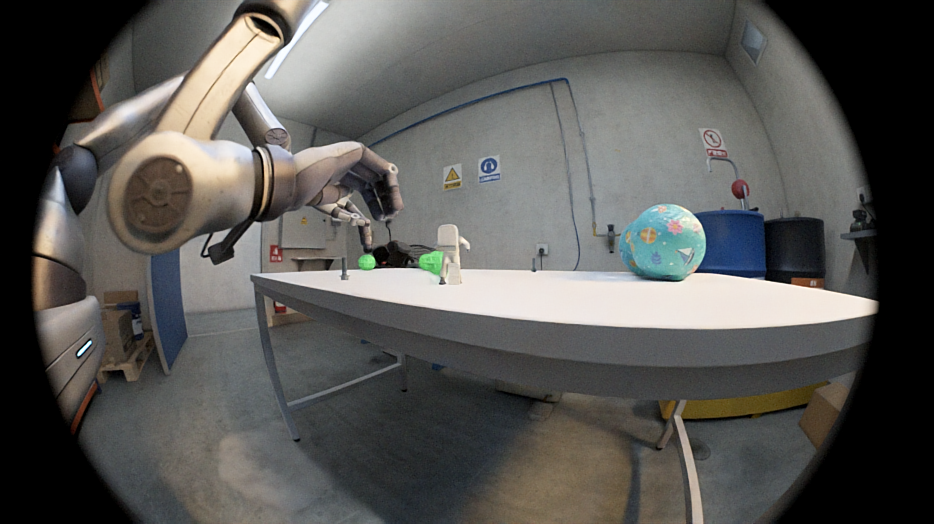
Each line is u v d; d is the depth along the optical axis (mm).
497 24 1163
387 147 2814
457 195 2233
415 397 1251
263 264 2313
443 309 195
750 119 586
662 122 1138
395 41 1357
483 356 187
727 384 78
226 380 1013
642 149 1286
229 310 2894
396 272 812
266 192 123
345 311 279
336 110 2378
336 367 1568
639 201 1360
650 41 858
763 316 72
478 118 2057
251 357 1459
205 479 258
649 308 154
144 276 1033
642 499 332
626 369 126
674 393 103
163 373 728
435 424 992
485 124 2020
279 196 132
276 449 612
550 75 1593
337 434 828
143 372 586
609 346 126
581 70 1420
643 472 458
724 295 163
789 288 120
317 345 1982
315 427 843
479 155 2078
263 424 745
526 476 611
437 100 2335
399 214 2683
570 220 1672
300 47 1140
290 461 571
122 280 770
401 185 2660
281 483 437
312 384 1260
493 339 171
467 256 2196
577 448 720
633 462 533
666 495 295
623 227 1448
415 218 2543
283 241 2400
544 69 1612
